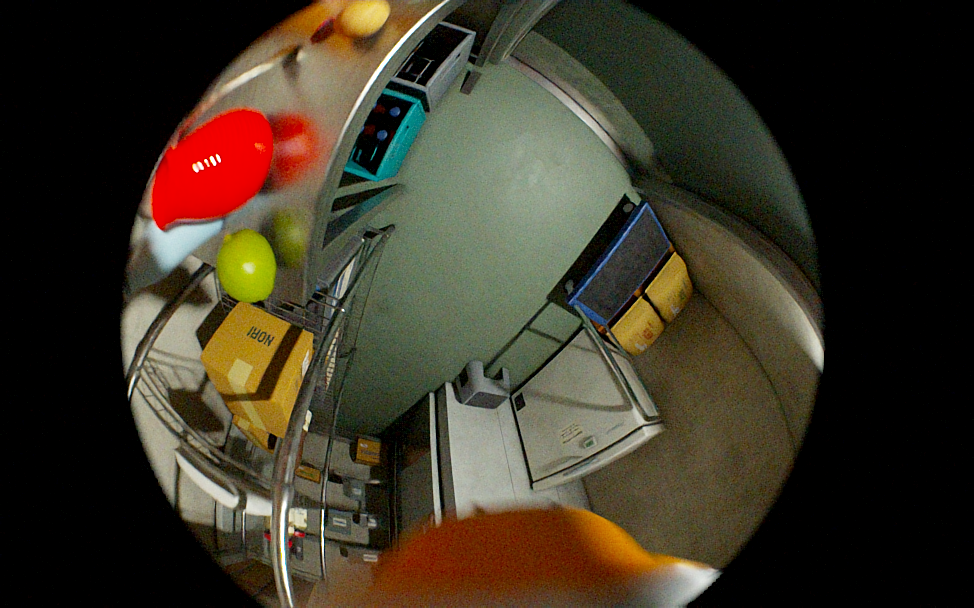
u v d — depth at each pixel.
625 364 1.354
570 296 1.079
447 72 0.363
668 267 0.971
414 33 0.054
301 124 0.084
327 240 0.239
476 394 1.412
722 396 0.729
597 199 0.881
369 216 0.401
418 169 0.738
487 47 0.305
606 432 0.980
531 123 0.643
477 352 1.473
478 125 0.643
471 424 1.468
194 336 0.272
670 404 1.113
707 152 0.232
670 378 1.186
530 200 0.877
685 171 0.421
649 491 0.926
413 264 1.015
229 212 0.078
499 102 0.577
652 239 0.860
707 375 0.898
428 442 1.400
